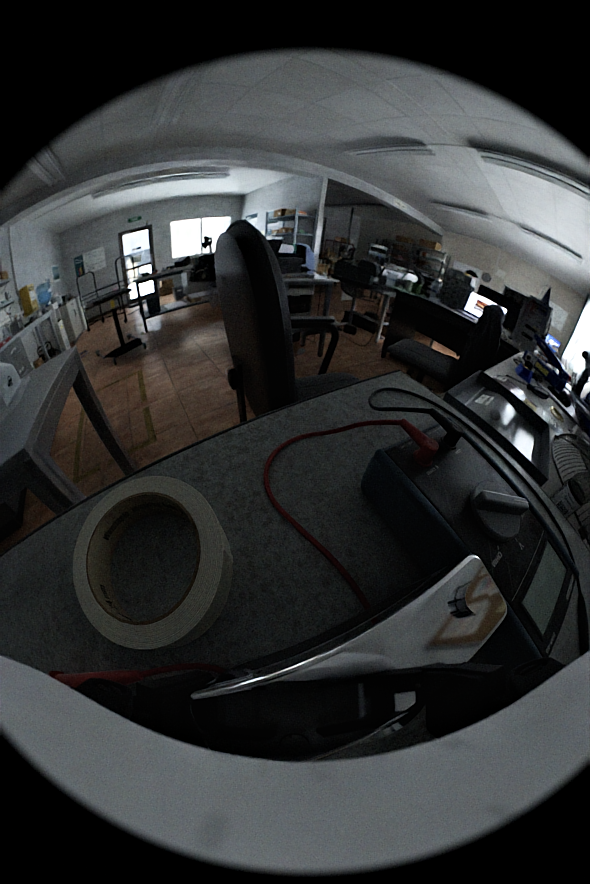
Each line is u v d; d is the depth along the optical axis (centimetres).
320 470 17.3
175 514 13.5
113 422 127.9
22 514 68.7
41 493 17.7
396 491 12.7
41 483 17.6
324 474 17.1
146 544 12.0
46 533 10.1
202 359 188.2
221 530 11.4
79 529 11.3
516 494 12.2
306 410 21.7
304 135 87.6
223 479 15.9
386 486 13.2
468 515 10.9
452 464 13.2
